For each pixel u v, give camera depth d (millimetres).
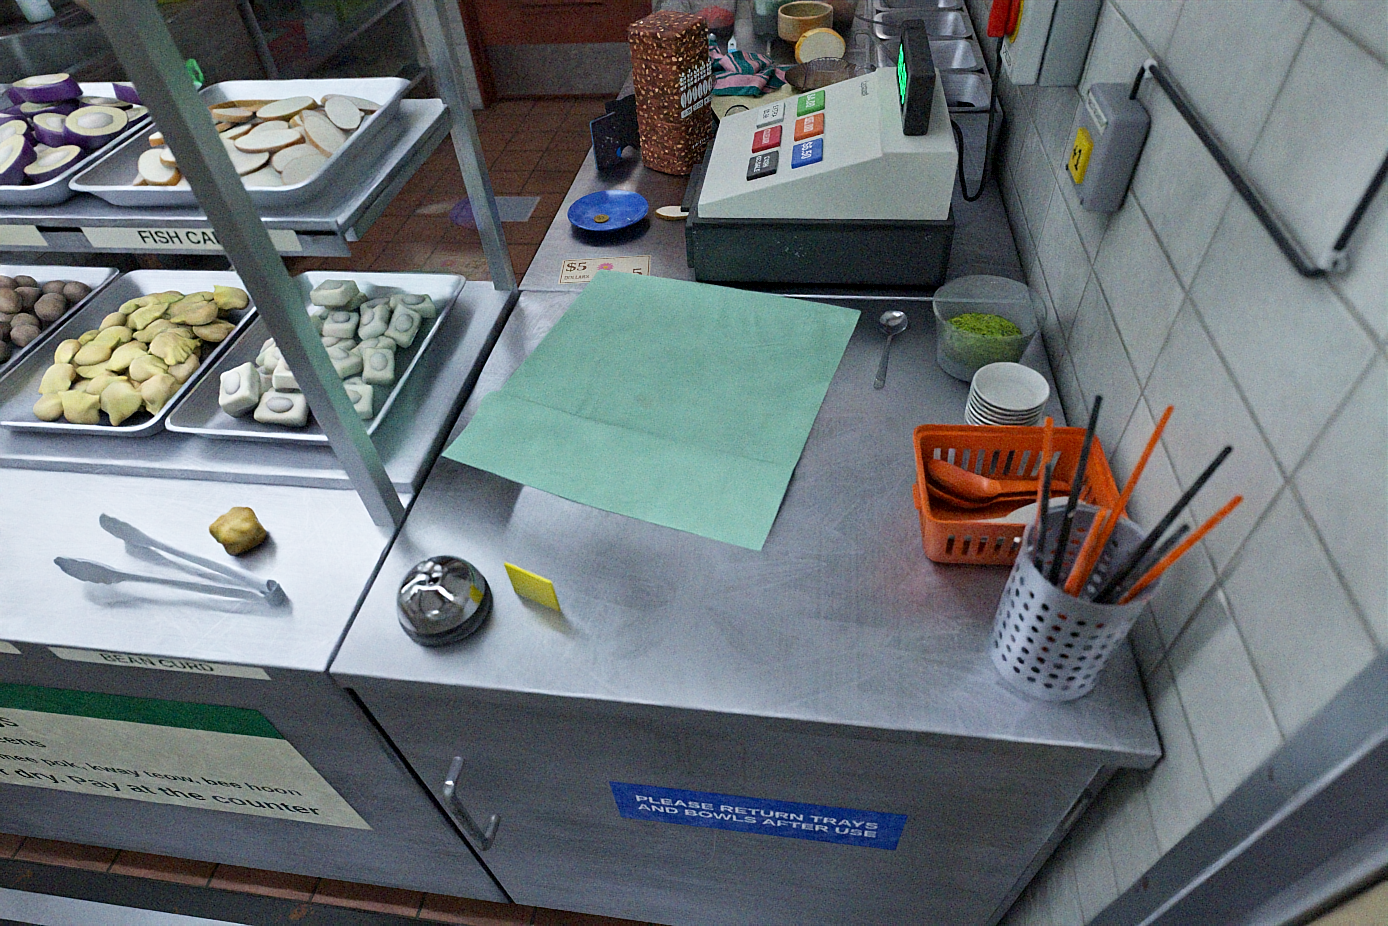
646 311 1055
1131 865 651
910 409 887
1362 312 414
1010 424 788
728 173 1058
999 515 769
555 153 3459
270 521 828
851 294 1055
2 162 787
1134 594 557
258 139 776
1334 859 476
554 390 950
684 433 881
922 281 1045
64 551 817
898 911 978
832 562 744
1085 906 744
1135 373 696
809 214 1010
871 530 768
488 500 830
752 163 1038
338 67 3300
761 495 802
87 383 957
